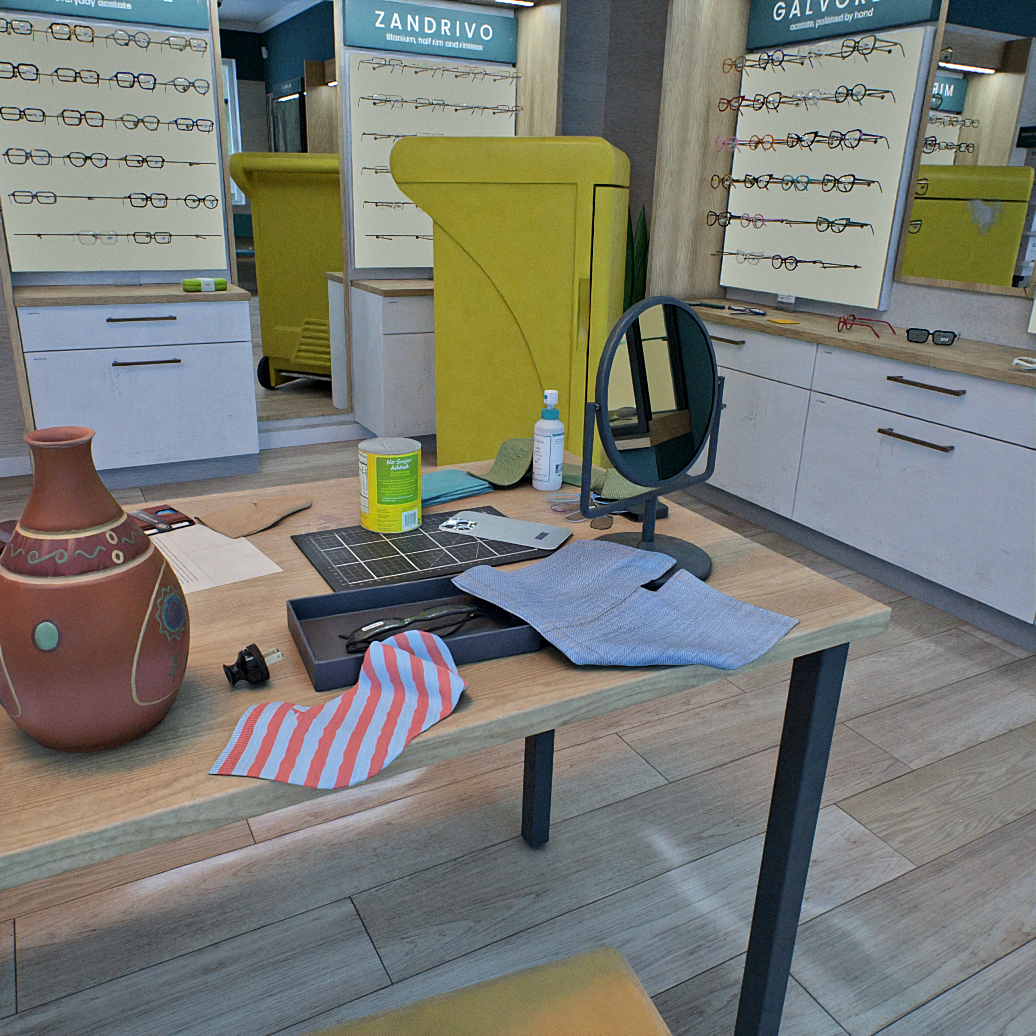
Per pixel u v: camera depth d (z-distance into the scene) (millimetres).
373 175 3835
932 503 2582
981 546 2464
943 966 1420
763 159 3401
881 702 2166
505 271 2790
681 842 1674
